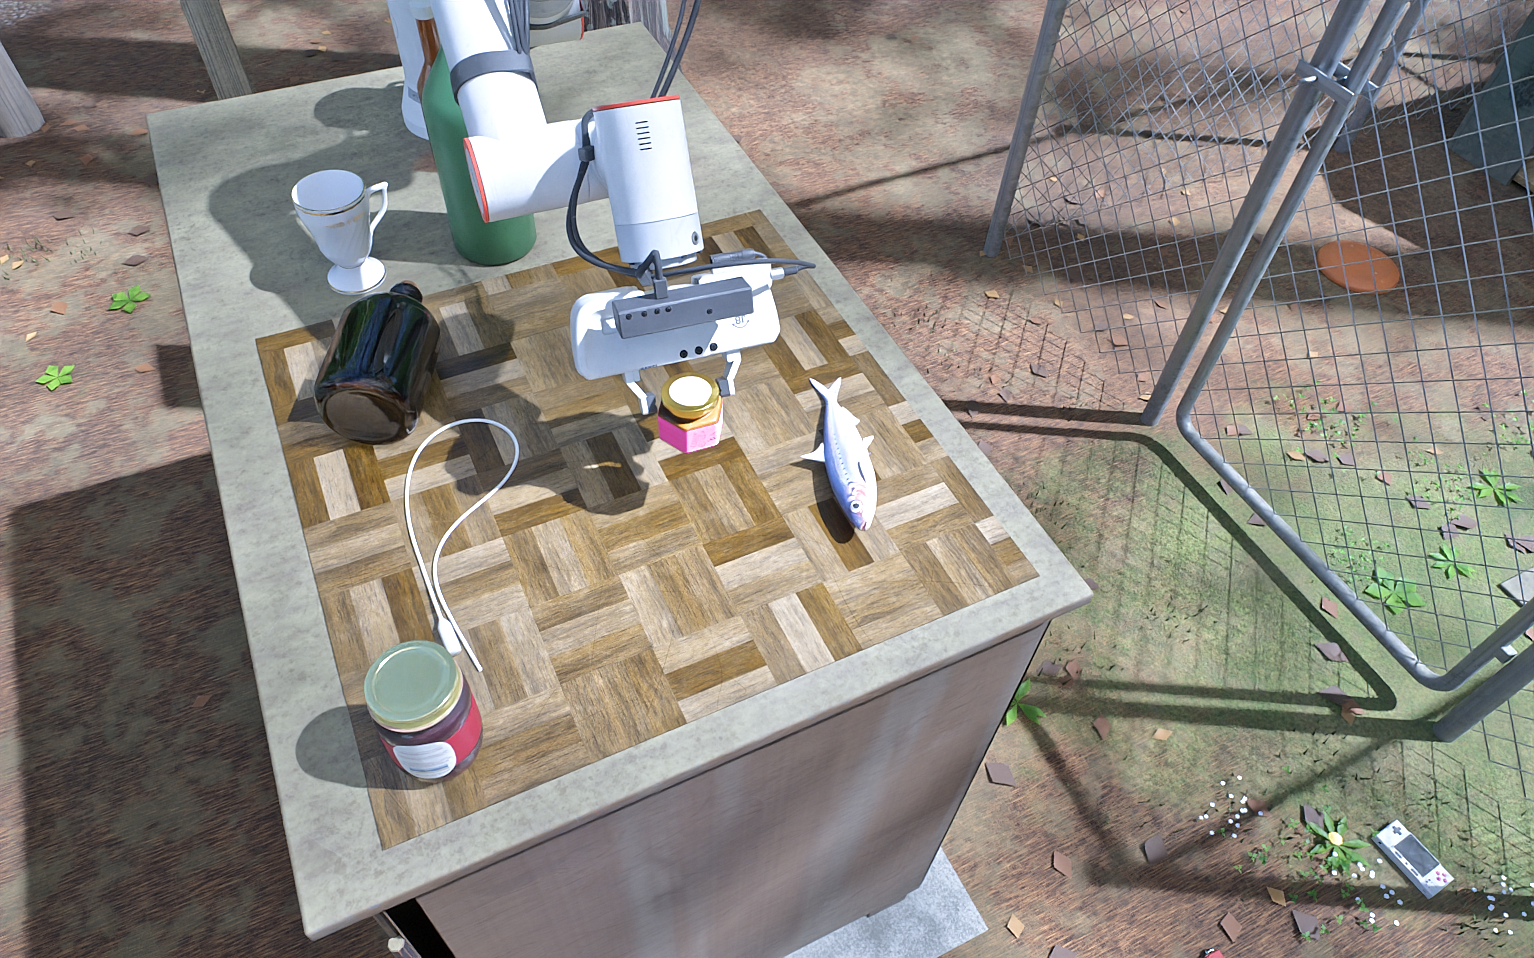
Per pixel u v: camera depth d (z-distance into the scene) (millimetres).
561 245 1374
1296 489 2530
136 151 3205
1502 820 2011
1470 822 2006
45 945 1762
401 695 811
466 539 1064
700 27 3846
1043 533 1103
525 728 935
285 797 888
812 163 3320
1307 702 2158
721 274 974
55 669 2087
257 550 1047
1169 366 2495
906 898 1868
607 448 1150
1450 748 2104
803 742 1049
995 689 1200
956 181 3291
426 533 1067
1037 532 1103
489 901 985
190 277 1303
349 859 857
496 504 1094
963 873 1903
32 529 2299
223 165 1455
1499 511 2512
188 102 3388
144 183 3105
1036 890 1888
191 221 1373
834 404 1192
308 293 1294
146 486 2387
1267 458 2591
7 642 2120
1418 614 2310
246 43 3636
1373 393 2756
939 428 1193
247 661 2115
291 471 1111
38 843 1868
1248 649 2233
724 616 1018
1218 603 2306
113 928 1783
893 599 1039
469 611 1010
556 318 1281
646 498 1108
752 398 1208
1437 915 1890
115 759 1973
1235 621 2278
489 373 1216
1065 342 2832
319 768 905
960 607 1037
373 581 1027
